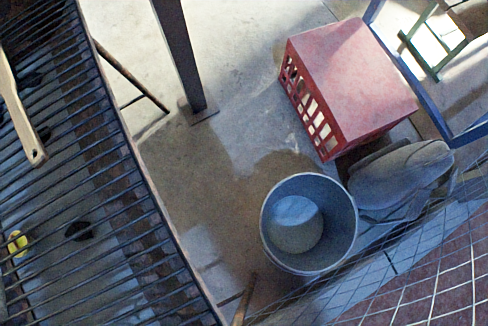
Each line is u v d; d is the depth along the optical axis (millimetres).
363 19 1075
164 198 1105
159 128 1168
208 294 268
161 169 1130
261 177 1125
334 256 857
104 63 1240
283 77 1217
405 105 887
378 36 1056
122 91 1207
